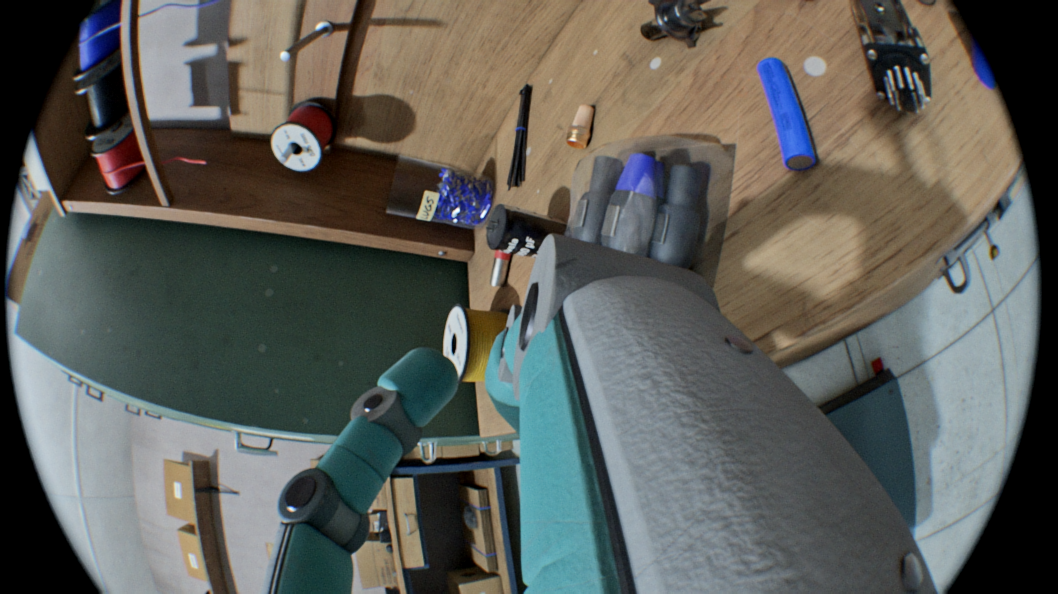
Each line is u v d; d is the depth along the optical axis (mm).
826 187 102
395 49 343
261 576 1093
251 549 1176
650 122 212
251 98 324
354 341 420
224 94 310
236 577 955
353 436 84
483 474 1867
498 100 455
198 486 1050
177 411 229
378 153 506
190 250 318
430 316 500
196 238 330
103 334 167
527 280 355
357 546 65
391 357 439
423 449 672
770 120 127
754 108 135
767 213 133
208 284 323
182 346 267
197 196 301
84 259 151
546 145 352
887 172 69
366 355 421
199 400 258
